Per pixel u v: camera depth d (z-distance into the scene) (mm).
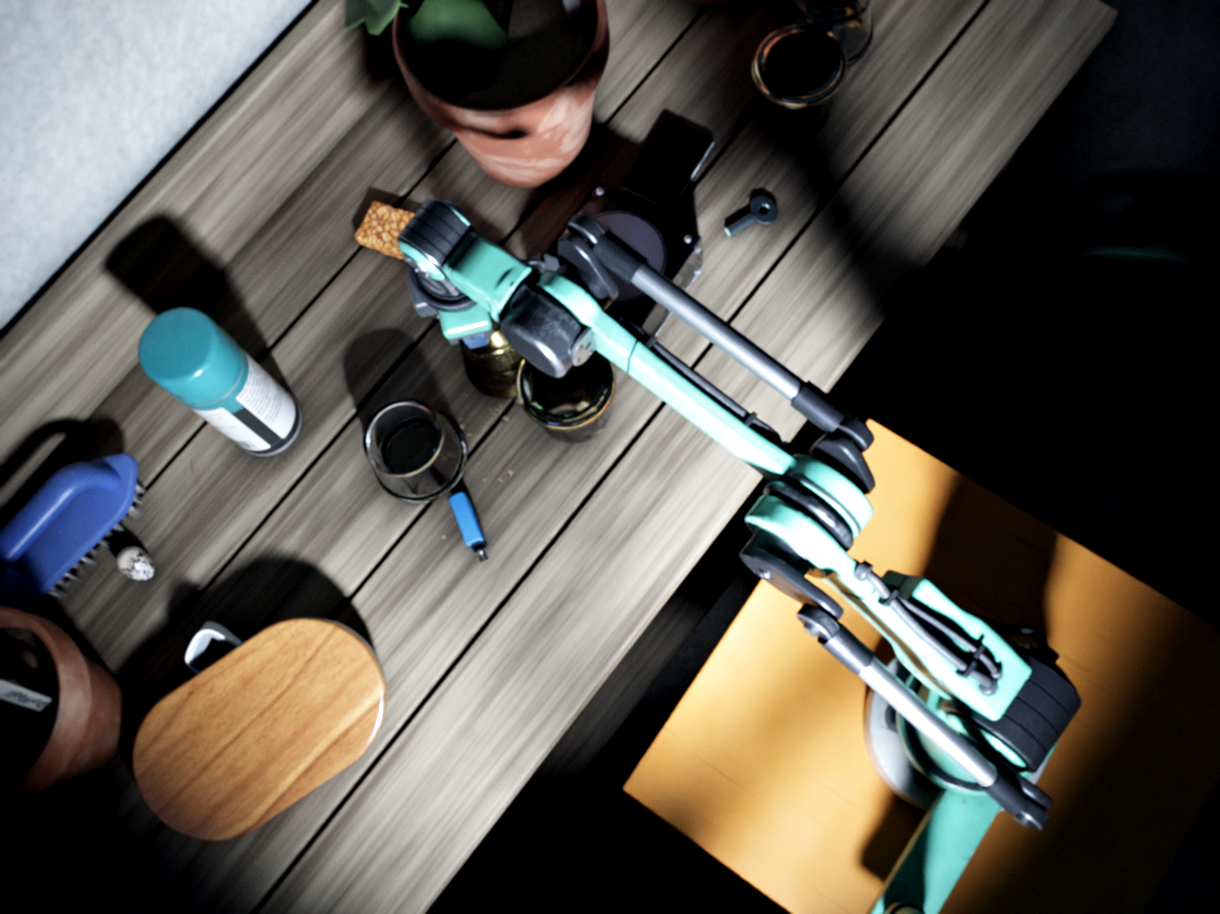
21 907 900
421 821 888
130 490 954
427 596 940
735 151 1029
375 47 1031
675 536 933
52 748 791
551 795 1457
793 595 660
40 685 838
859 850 900
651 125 1044
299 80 975
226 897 887
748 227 1006
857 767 918
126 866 909
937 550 961
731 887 1638
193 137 934
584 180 1035
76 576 975
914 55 1039
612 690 1487
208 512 980
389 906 873
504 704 908
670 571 925
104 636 957
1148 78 1953
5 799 786
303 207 1056
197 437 1001
